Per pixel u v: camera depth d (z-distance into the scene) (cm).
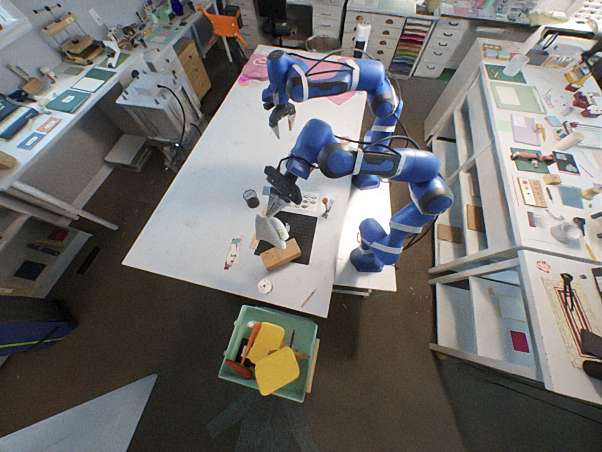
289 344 103.2
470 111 180.5
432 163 61.8
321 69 184.6
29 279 171.3
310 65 187.1
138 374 154.7
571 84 154.1
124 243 198.4
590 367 79.2
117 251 195.0
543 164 125.4
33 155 133.3
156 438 139.7
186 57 238.4
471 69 187.3
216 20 210.1
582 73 155.4
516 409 147.4
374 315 172.9
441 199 63.8
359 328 168.7
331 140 61.9
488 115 156.2
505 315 127.6
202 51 319.7
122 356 159.5
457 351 133.9
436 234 191.4
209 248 113.7
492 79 162.0
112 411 119.1
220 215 122.4
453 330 157.8
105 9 198.3
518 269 107.1
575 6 235.1
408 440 140.1
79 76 169.0
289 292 104.2
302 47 345.6
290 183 60.8
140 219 209.4
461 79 201.1
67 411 96.5
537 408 147.7
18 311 137.2
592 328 87.9
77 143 199.9
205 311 173.4
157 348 161.9
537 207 113.4
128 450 137.2
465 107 211.2
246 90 172.1
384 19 252.0
